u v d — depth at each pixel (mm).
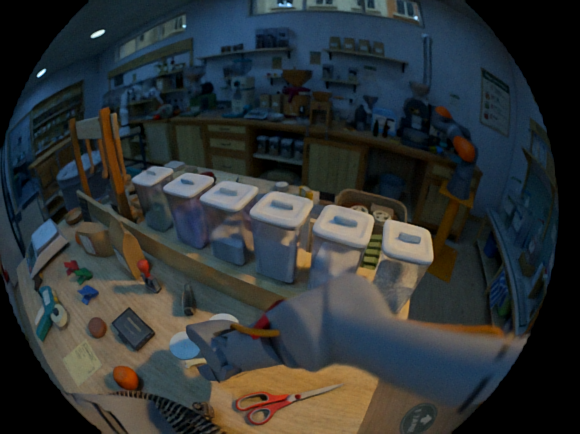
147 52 3154
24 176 3746
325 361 140
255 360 243
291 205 523
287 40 2251
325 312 152
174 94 3412
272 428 294
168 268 648
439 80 1812
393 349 96
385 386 979
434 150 1732
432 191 1905
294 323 150
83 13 760
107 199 1178
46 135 3104
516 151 1500
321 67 2374
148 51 3135
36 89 2019
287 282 591
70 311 440
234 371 277
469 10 660
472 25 1002
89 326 405
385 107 2305
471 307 1316
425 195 1953
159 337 455
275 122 2284
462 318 1257
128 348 408
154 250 653
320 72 2413
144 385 336
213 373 283
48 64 1514
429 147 1911
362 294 158
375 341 110
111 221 571
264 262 581
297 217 499
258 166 2830
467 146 1256
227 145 2609
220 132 2606
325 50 2088
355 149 2072
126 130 2919
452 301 1422
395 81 2090
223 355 284
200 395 347
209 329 333
